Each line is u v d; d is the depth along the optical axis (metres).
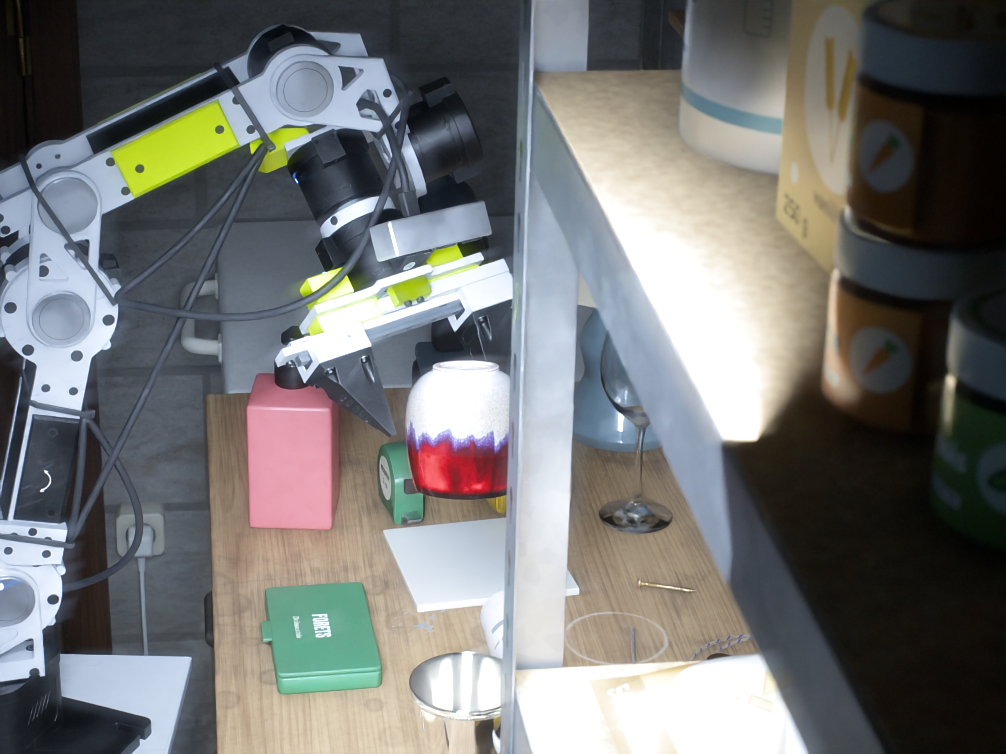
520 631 1.201
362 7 2.814
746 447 0.684
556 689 1.189
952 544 0.628
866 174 0.660
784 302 0.798
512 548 1.153
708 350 0.755
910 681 0.559
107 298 1.549
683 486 0.746
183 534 3.082
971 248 0.663
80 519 1.610
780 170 0.871
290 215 2.914
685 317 0.782
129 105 2.823
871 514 0.644
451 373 1.537
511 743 1.192
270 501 2.019
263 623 1.835
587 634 1.871
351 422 2.252
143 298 2.931
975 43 0.629
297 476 2.008
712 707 1.091
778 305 0.795
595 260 0.898
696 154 0.956
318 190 1.589
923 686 0.557
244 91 1.533
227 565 1.967
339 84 1.544
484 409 1.523
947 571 0.613
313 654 1.791
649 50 2.836
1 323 1.553
